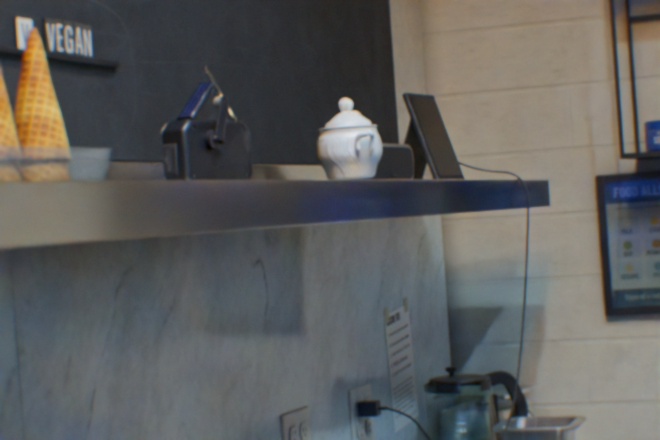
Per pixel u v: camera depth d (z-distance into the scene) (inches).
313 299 107.10
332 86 114.63
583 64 132.08
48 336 74.91
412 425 125.26
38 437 73.46
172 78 90.32
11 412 71.45
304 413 103.77
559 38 132.72
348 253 114.01
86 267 78.73
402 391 123.24
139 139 86.08
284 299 102.37
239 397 94.89
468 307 136.07
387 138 125.52
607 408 132.15
